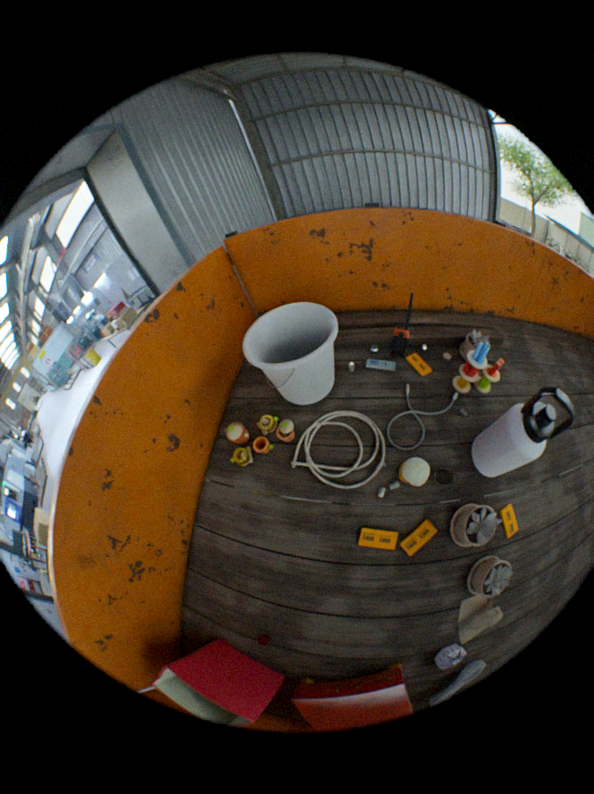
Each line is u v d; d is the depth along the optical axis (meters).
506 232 0.362
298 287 0.919
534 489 0.310
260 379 0.868
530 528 0.248
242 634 0.309
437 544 0.373
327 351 0.550
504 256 0.461
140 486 0.406
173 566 0.428
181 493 0.552
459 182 1.521
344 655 0.221
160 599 0.315
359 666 0.177
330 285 0.883
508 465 0.318
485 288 0.646
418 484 0.467
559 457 0.297
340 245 0.700
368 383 0.723
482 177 1.121
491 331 0.638
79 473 0.242
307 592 0.387
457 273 0.650
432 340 0.723
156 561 0.375
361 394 0.706
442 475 0.479
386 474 0.535
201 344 0.684
